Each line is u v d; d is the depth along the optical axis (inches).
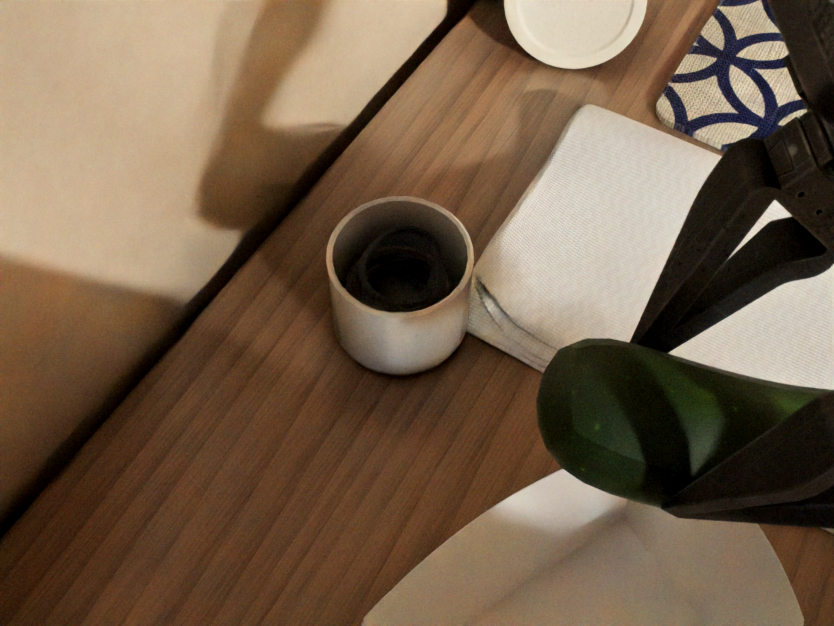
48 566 18.72
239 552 19.00
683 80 26.68
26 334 18.26
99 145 18.03
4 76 15.57
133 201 19.47
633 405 13.81
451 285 21.47
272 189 23.80
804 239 14.53
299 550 19.07
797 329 22.10
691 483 13.47
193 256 21.99
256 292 22.44
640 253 23.17
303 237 23.38
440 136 25.40
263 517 19.42
